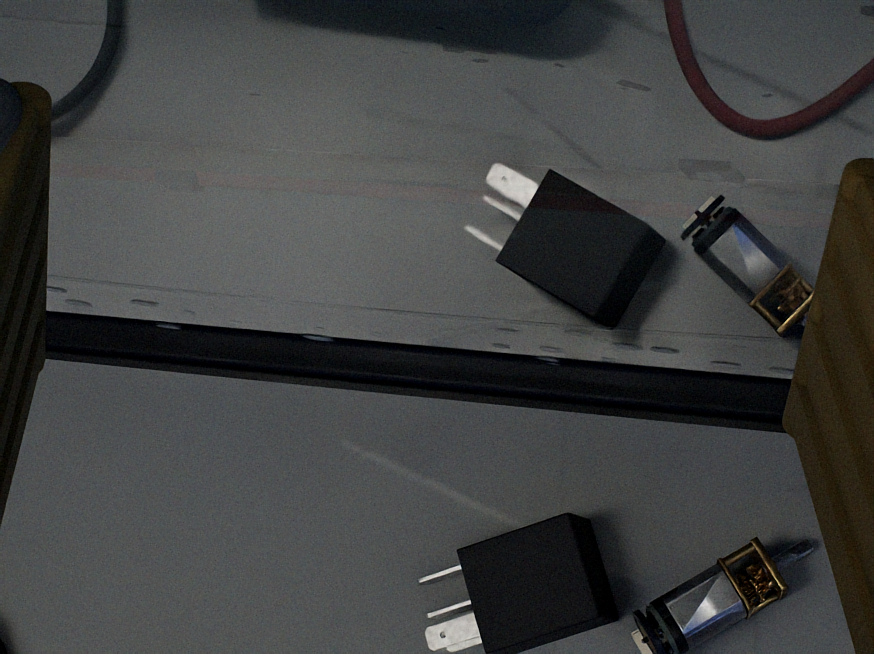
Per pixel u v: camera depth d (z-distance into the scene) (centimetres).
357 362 41.0
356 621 47.9
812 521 45.0
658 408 39.1
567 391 39.6
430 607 47.4
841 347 16.3
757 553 44.4
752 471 45.6
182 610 49.3
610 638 46.0
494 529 47.2
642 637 45.2
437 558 47.5
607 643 46.0
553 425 47.2
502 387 40.1
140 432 50.3
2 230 14.6
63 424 51.0
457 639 45.6
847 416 16.2
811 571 44.8
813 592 44.8
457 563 47.3
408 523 47.9
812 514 45.0
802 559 45.0
